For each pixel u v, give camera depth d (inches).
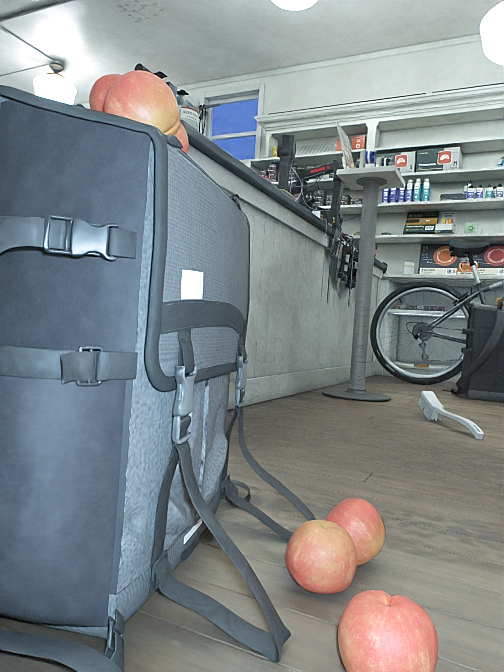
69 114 18.14
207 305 22.14
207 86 216.56
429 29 169.24
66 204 18.76
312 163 192.16
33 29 185.67
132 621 20.13
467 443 60.64
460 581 25.40
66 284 18.60
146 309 18.76
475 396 108.16
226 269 24.87
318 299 106.56
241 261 28.61
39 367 16.35
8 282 19.32
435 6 157.40
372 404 89.73
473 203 161.98
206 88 216.86
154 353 17.99
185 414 19.94
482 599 23.77
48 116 19.07
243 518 31.78
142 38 186.60
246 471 42.32
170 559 22.41
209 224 22.17
